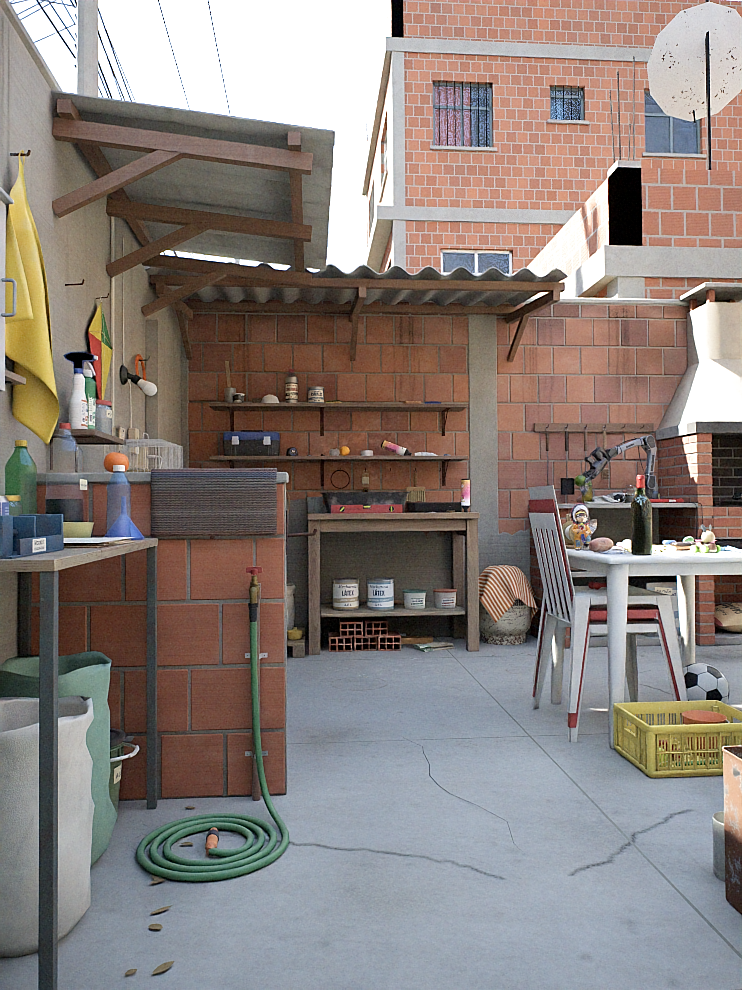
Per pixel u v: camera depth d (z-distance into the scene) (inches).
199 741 91.96
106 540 72.77
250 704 92.63
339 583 187.78
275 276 156.42
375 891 69.40
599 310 210.30
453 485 205.79
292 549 201.49
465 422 206.34
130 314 144.65
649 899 67.70
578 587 128.08
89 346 117.46
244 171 116.88
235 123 102.71
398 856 76.32
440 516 182.40
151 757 88.70
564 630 133.72
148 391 136.54
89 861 64.24
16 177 88.46
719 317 200.44
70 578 91.20
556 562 119.24
